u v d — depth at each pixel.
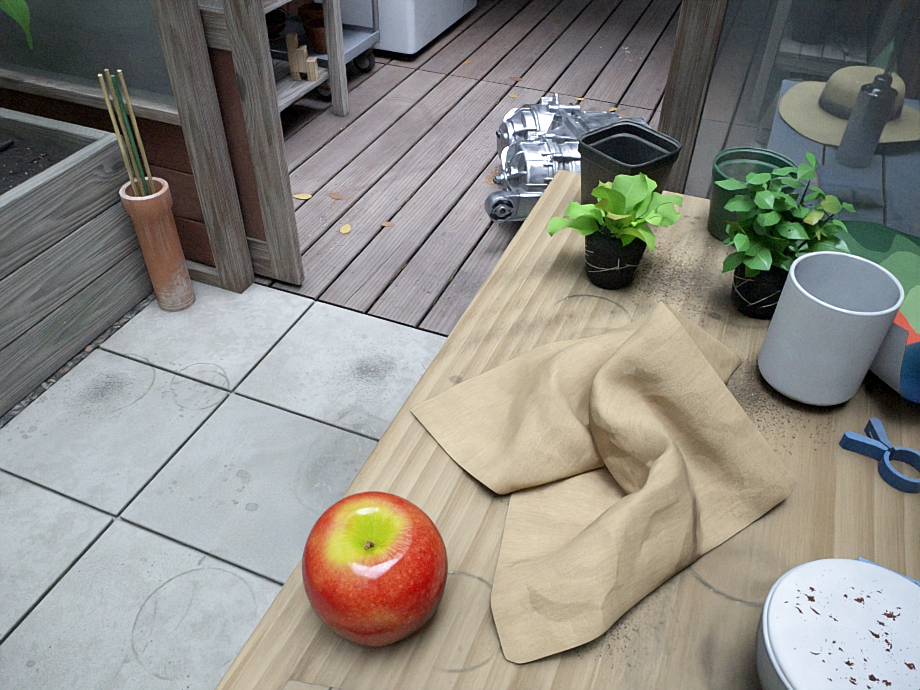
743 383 0.588
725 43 3.472
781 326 0.545
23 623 1.274
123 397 1.685
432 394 0.576
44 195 1.587
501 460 0.501
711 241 0.742
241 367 1.763
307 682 0.407
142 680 1.204
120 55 1.749
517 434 0.507
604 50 3.381
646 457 0.464
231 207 1.839
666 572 0.442
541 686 0.407
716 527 0.479
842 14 2.756
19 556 1.373
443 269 2.081
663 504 0.434
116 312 1.875
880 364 0.552
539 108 2.291
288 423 1.630
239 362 1.776
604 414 0.475
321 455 1.563
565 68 3.222
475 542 0.476
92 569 1.354
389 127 2.774
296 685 0.397
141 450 1.568
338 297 1.978
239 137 1.761
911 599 0.373
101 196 1.732
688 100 1.225
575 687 0.407
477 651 0.421
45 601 1.306
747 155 0.742
